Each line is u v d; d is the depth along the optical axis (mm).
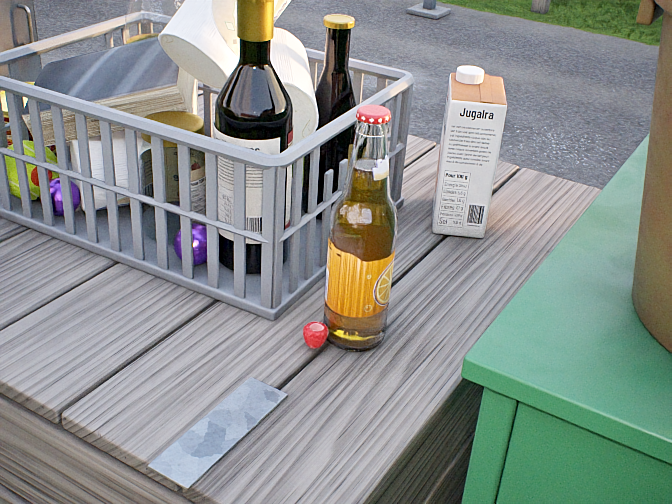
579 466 427
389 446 668
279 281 793
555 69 4231
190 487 616
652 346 442
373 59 4189
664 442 383
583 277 499
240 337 779
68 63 945
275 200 743
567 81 4078
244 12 734
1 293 816
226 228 781
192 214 797
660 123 408
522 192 1085
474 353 427
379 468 646
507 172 1136
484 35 4687
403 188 1073
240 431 667
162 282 851
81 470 708
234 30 820
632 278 501
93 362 735
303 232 933
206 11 813
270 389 714
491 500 470
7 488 817
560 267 507
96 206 921
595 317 463
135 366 733
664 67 398
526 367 420
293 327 798
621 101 3875
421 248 943
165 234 828
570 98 3868
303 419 688
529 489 451
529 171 1143
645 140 694
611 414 393
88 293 825
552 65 4286
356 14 4902
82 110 803
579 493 434
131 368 731
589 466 423
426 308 840
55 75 929
